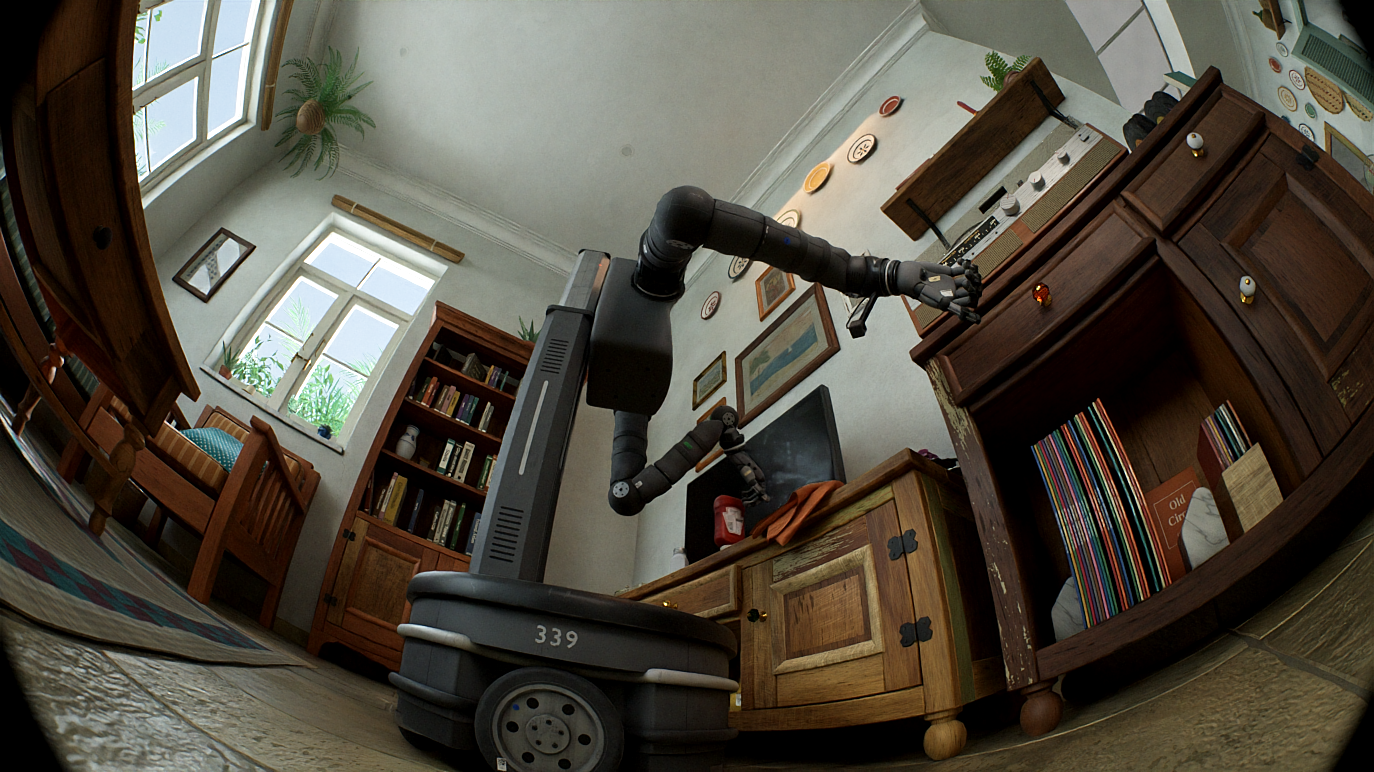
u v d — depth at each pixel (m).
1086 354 0.589
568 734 0.352
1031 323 0.613
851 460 1.424
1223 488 0.285
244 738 0.111
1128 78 1.894
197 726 0.075
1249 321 0.246
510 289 3.015
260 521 0.952
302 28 1.477
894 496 0.742
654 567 2.218
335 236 2.426
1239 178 0.245
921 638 0.555
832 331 1.749
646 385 1.016
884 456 1.309
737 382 2.232
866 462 1.364
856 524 0.785
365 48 1.915
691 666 0.479
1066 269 0.568
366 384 2.137
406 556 1.471
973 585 0.658
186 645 0.179
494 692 0.360
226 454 0.970
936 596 0.574
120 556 0.233
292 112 2.004
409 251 2.655
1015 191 0.703
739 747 1.152
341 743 0.234
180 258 1.317
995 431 0.752
